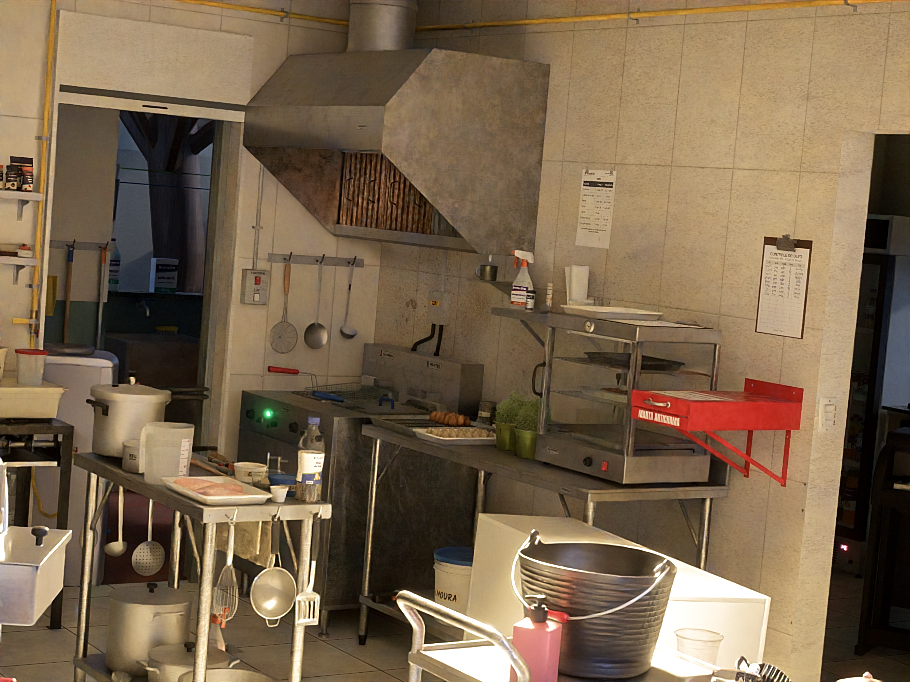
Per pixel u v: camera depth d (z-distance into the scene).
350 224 7.838
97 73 7.214
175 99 7.432
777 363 5.971
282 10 7.681
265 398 7.431
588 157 6.849
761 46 6.071
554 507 6.975
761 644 4.895
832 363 5.842
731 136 6.184
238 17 7.570
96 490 5.653
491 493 7.332
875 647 7.707
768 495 5.992
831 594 8.764
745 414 5.730
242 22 7.583
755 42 6.096
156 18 7.362
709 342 6.024
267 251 7.775
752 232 6.086
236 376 7.759
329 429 6.982
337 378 8.048
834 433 5.884
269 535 5.561
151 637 5.522
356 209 7.796
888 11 5.599
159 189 13.323
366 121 6.764
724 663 4.848
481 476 7.247
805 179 5.883
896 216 9.037
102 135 8.606
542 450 6.254
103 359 7.493
